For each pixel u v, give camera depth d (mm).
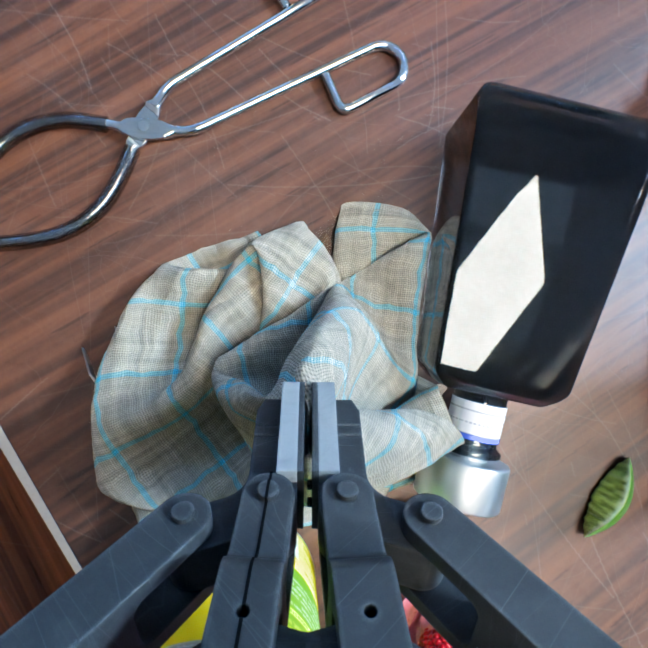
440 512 114
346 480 121
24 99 265
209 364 239
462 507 226
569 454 268
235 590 95
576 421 268
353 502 118
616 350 269
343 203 268
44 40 266
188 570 116
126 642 104
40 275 264
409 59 270
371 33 270
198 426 251
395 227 261
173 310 255
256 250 239
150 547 108
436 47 271
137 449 242
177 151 266
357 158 268
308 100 268
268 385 242
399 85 265
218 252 261
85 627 94
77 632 94
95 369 263
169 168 266
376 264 260
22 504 342
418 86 270
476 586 102
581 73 272
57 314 263
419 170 269
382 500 125
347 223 263
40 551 335
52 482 262
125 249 265
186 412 241
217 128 267
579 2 273
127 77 267
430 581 119
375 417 191
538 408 268
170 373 251
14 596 303
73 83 266
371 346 223
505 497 267
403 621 91
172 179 266
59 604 98
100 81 266
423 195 269
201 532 112
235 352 237
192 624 166
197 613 172
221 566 99
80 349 263
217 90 268
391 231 261
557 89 271
